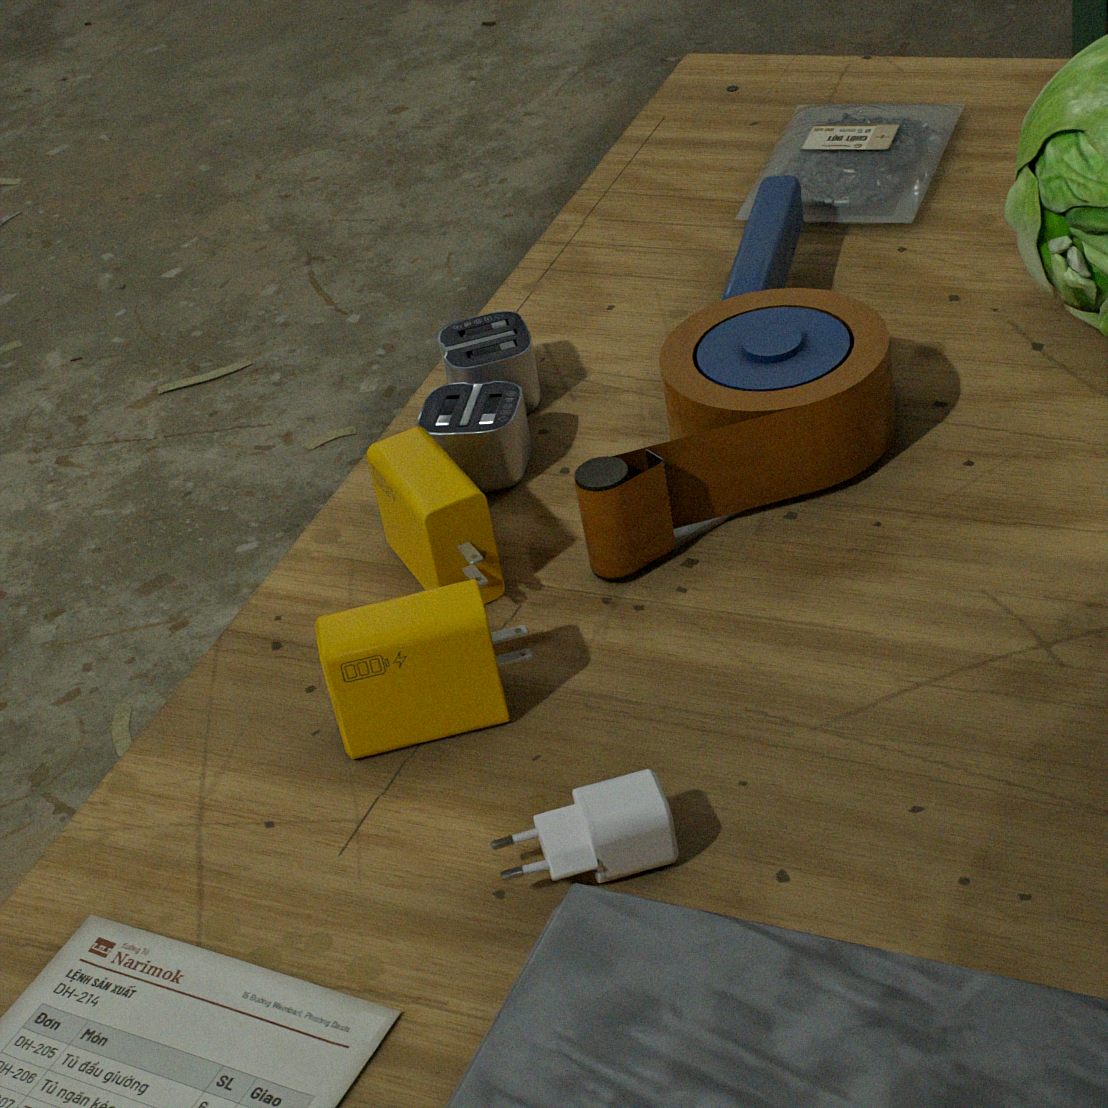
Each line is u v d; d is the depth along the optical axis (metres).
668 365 1.045
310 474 2.613
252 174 3.304
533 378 1.121
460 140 3.272
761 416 1.002
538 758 0.918
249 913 0.875
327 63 3.588
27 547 2.594
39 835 2.174
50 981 0.863
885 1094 0.673
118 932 0.877
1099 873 0.815
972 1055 0.679
